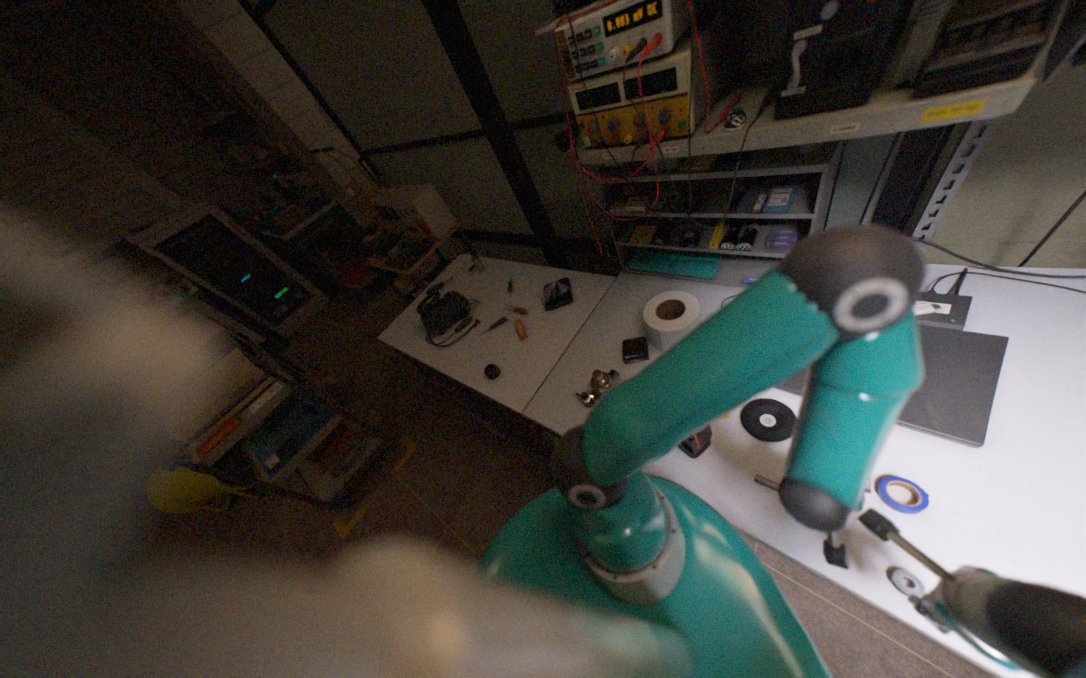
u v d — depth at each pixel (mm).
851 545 631
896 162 825
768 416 805
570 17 638
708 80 664
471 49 1188
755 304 298
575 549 564
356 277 3494
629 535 441
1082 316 734
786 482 435
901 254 250
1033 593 304
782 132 578
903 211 842
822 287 265
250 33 3411
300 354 3420
